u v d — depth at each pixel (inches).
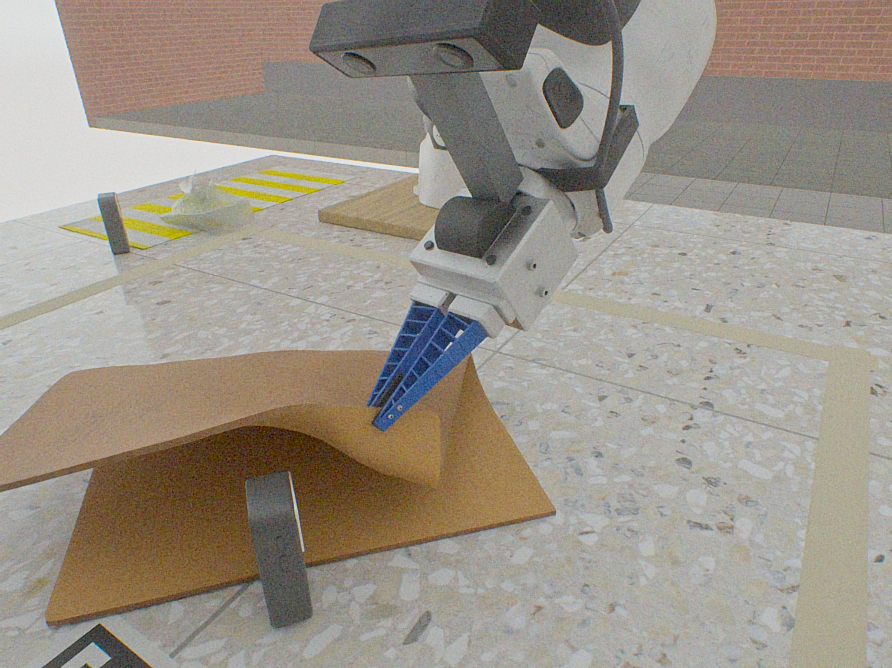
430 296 13.98
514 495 15.60
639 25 14.33
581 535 14.59
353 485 16.02
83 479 16.63
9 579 13.69
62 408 15.75
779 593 13.07
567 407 19.31
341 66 12.62
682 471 16.56
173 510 15.30
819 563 13.74
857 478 16.19
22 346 23.45
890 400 19.38
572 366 21.53
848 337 23.11
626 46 14.20
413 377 13.22
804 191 169.99
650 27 14.35
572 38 13.84
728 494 15.75
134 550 14.16
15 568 13.97
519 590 13.23
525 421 18.68
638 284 27.86
